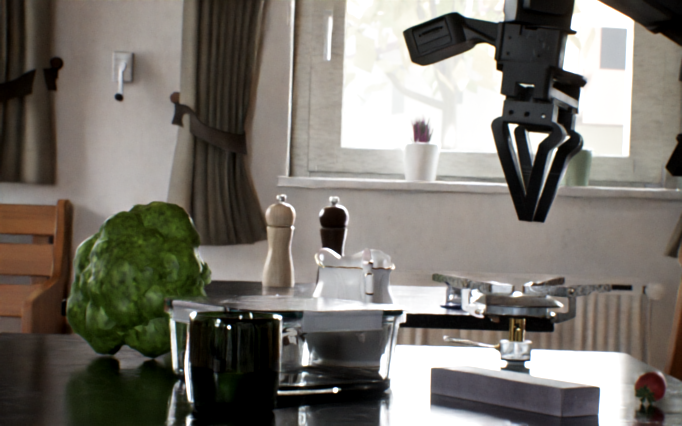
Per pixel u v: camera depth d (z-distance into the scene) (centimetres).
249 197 454.1
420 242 459.8
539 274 459.9
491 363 148.9
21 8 452.6
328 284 141.5
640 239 459.8
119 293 138.5
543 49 117.2
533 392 114.1
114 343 141.0
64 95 459.7
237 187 454.4
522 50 117.8
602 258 459.9
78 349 148.8
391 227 459.8
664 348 459.9
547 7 115.4
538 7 115.3
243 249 459.8
